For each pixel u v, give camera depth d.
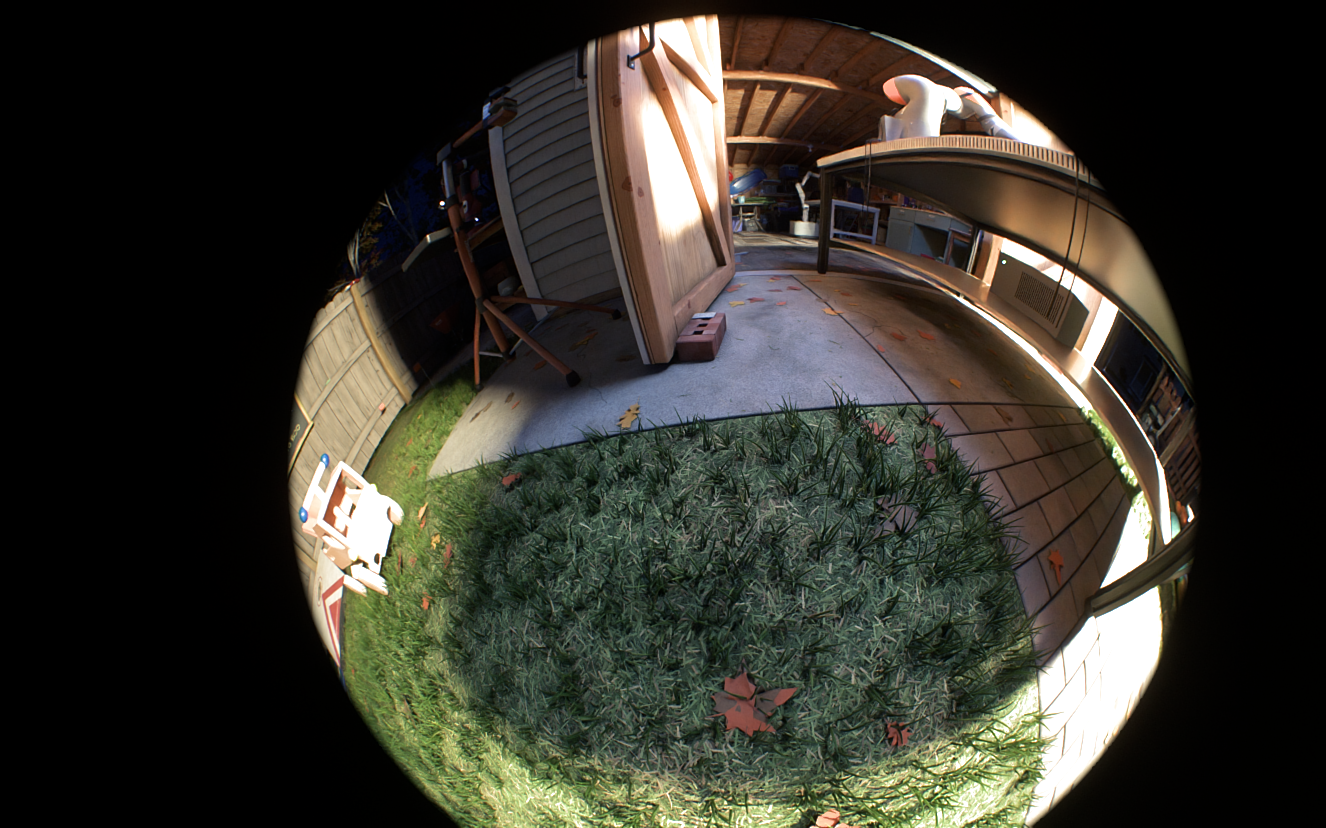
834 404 0.496
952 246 1.426
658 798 0.130
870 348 0.644
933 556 0.308
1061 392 0.611
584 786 0.115
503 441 0.501
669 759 0.172
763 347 0.642
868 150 0.368
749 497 0.385
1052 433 0.444
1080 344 0.538
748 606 0.294
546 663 0.231
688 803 0.129
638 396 0.543
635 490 0.401
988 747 0.101
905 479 0.389
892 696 0.196
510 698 0.181
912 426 0.462
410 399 1.176
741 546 0.340
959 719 0.147
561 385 0.619
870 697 0.210
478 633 0.224
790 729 0.189
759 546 0.340
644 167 0.245
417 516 0.365
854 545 0.332
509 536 0.349
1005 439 0.431
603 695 0.218
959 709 0.167
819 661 0.247
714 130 0.446
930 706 0.184
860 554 0.324
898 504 0.336
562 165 0.435
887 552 0.321
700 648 0.264
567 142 0.326
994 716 0.136
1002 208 0.320
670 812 0.115
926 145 0.185
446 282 1.250
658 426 0.481
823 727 0.195
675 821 0.105
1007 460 0.395
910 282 1.355
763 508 0.374
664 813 0.113
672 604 0.297
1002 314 0.374
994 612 0.218
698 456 0.436
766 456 0.430
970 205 0.511
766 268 1.314
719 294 0.969
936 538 0.321
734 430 0.468
